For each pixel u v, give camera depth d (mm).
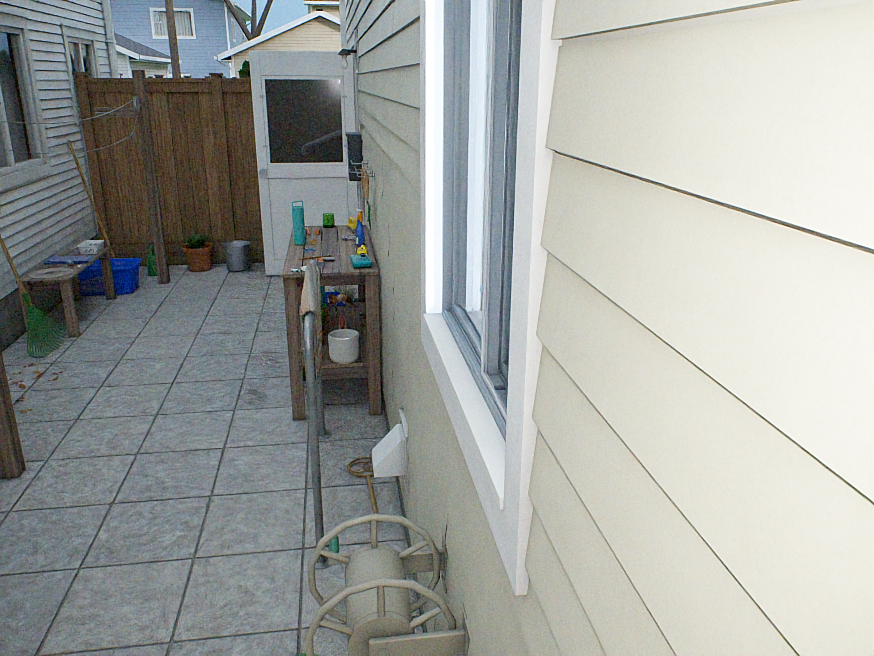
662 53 538
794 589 400
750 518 442
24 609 2587
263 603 2622
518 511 971
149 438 3821
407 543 2968
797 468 402
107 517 3132
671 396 546
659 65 542
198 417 4060
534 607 978
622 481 649
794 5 393
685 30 505
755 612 450
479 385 1427
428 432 2044
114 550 2913
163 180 7108
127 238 7232
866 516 351
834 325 364
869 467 337
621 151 604
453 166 1756
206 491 3332
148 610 2585
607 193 658
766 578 425
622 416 630
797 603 397
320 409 3797
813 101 369
